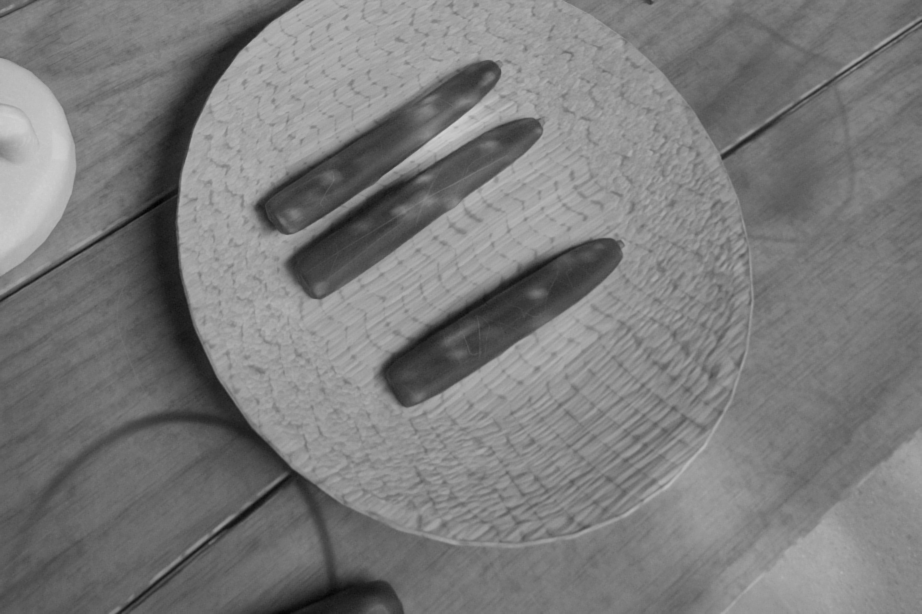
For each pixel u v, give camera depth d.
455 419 0.504
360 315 0.525
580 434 0.493
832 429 0.525
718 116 0.607
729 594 0.486
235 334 0.489
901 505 1.198
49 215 0.520
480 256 0.546
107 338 0.515
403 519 0.451
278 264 0.533
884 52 0.639
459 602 0.473
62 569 0.467
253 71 0.556
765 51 0.633
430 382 0.499
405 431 0.492
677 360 0.507
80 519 0.477
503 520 0.456
